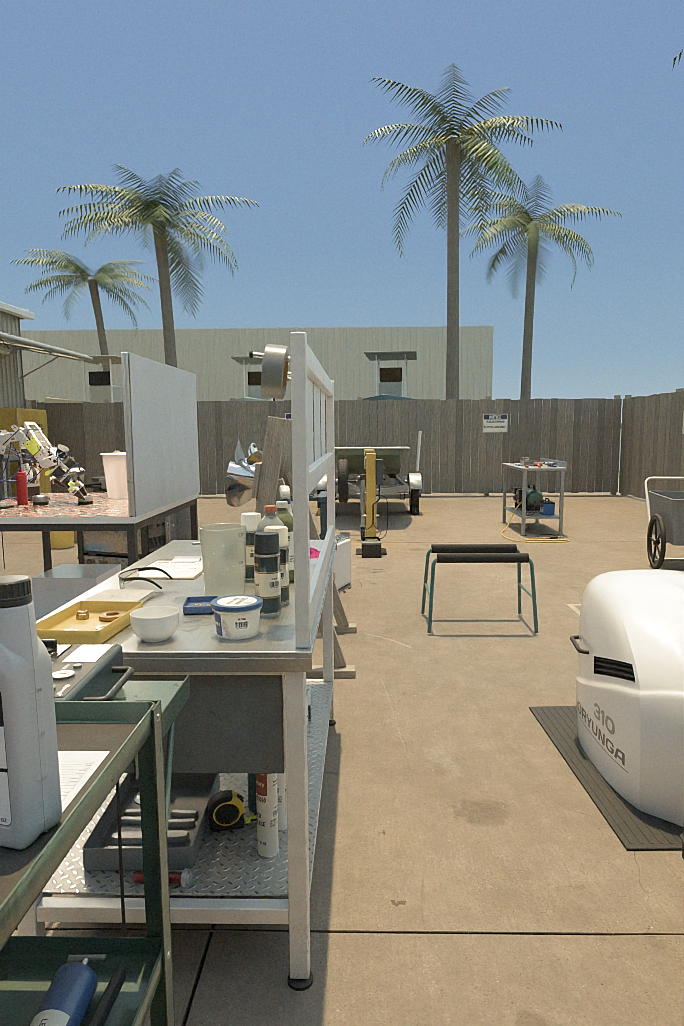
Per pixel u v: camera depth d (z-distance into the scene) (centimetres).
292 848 154.2
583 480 1307.7
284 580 186.1
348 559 566.2
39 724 68.4
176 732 154.9
